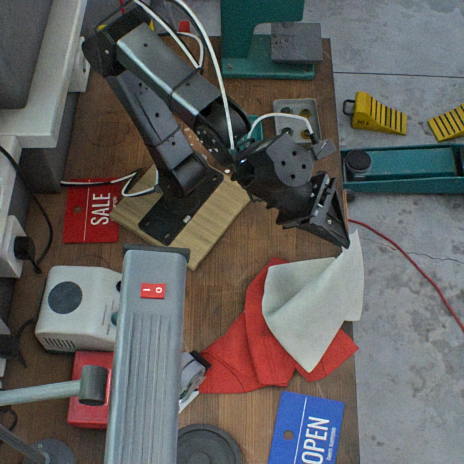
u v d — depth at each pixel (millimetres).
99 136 1400
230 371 1146
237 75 1469
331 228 1027
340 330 1183
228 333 1165
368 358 2145
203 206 1293
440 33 2881
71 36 1184
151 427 604
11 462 1066
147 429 605
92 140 1395
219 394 1129
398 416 2048
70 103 1399
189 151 1152
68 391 631
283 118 1419
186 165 1163
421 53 2817
